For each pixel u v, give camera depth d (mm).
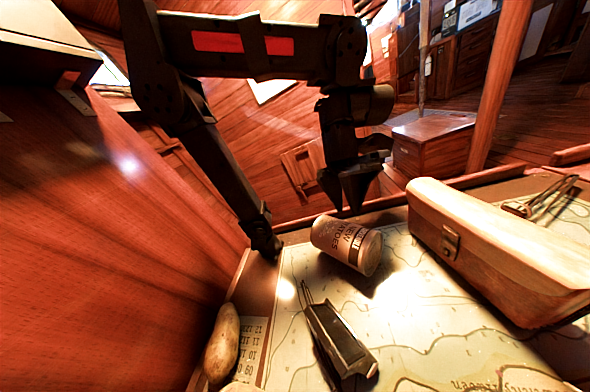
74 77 201
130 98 813
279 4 730
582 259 100
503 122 1544
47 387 142
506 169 258
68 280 169
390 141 242
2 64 151
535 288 115
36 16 161
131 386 186
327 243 256
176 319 247
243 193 264
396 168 1719
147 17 138
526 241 118
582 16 1892
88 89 234
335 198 278
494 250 132
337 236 244
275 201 1529
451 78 2449
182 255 285
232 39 165
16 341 136
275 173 1324
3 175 154
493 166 1195
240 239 442
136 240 232
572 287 96
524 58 2232
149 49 149
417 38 3103
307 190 1400
